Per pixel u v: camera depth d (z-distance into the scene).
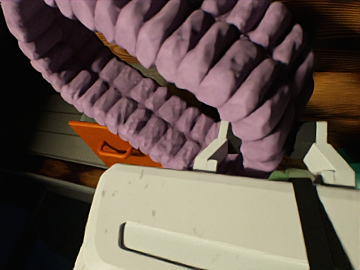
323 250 0.085
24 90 1.195
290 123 0.122
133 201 0.130
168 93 0.221
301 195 0.100
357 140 0.466
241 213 0.107
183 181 0.125
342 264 0.086
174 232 0.115
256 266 0.098
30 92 1.171
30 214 0.929
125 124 0.209
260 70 0.105
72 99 0.214
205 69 0.103
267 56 0.113
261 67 0.107
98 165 0.852
